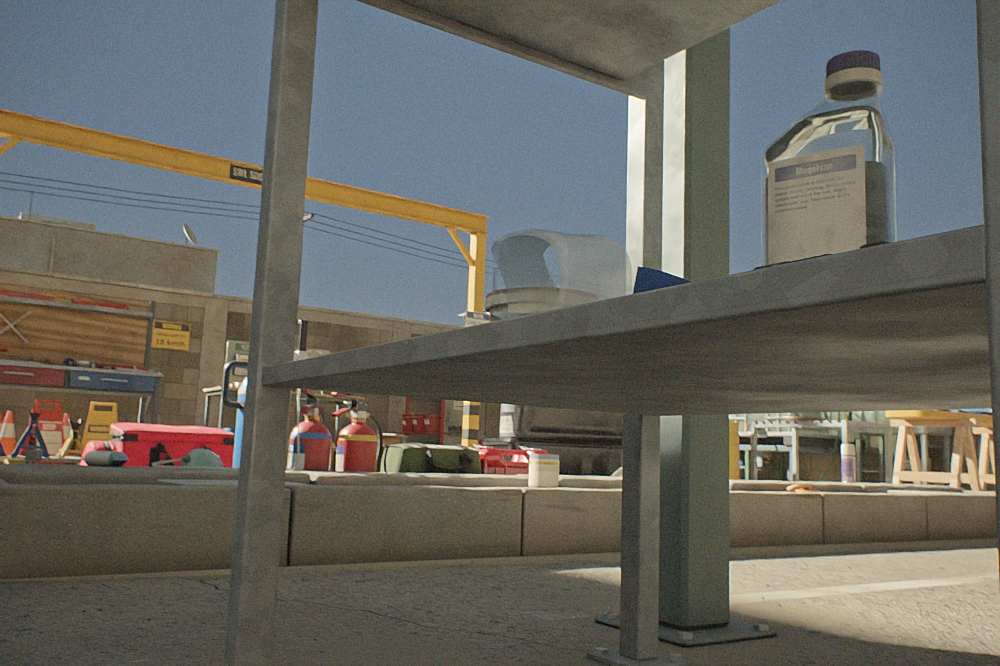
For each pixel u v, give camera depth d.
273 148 0.841
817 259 0.306
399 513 1.918
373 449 2.787
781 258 0.666
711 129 1.337
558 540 2.154
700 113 1.326
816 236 0.650
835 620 1.395
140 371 6.978
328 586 1.542
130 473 2.071
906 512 2.991
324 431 2.695
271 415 0.812
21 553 1.510
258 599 0.789
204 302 11.187
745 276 0.333
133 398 10.601
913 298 0.285
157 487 1.645
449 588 1.569
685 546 1.227
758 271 0.328
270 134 0.855
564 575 1.800
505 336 0.469
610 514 2.256
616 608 1.425
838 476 9.662
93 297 7.191
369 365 0.612
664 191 1.336
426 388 0.766
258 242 0.849
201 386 11.064
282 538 1.769
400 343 0.574
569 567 1.934
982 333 0.351
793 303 0.313
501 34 0.980
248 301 11.488
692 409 0.925
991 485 8.286
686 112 1.318
